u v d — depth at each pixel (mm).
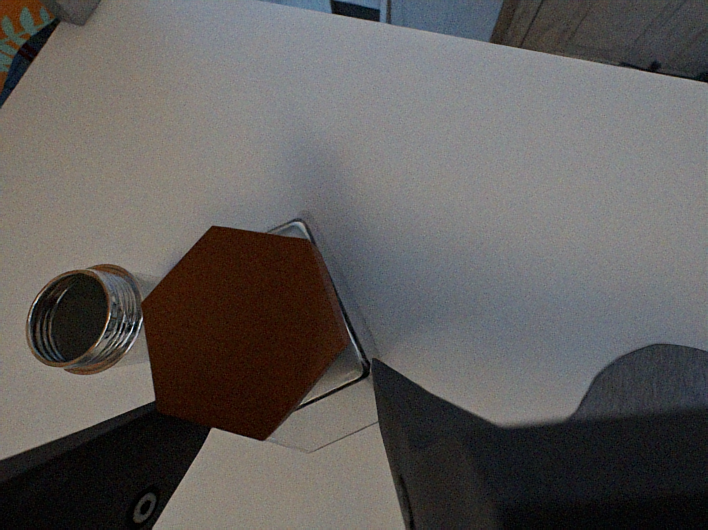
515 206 191
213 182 228
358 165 214
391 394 59
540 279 179
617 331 167
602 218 182
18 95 282
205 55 260
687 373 155
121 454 61
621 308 170
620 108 197
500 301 180
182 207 227
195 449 81
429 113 216
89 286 151
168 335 72
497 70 216
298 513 169
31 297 227
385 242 198
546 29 864
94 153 252
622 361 162
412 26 848
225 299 72
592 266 177
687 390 153
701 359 156
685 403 151
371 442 172
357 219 205
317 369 65
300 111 232
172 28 273
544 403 164
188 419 67
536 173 195
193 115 246
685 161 183
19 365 215
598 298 172
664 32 771
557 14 820
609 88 201
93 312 159
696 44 776
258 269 73
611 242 178
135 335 129
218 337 70
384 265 195
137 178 239
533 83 210
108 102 263
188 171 234
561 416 162
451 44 227
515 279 181
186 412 67
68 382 207
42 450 54
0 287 233
